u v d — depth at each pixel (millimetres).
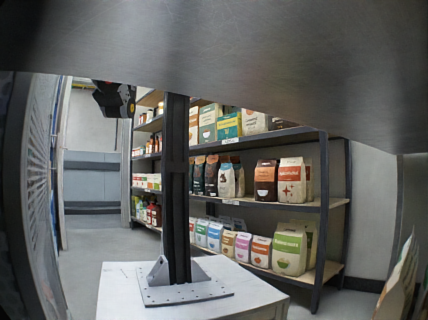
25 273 153
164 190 577
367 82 192
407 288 424
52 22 93
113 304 419
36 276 179
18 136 167
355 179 1291
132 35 128
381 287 1026
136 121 3376
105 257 1860
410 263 530
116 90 513
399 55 129
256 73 195
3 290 130
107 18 105
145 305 429
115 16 105
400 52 125
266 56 163
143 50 149
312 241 1239
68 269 1418
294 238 1190
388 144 633
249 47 151
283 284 1450
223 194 1633
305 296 1228
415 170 985
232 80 212
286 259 1197
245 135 1511
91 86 3842
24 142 181
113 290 489
